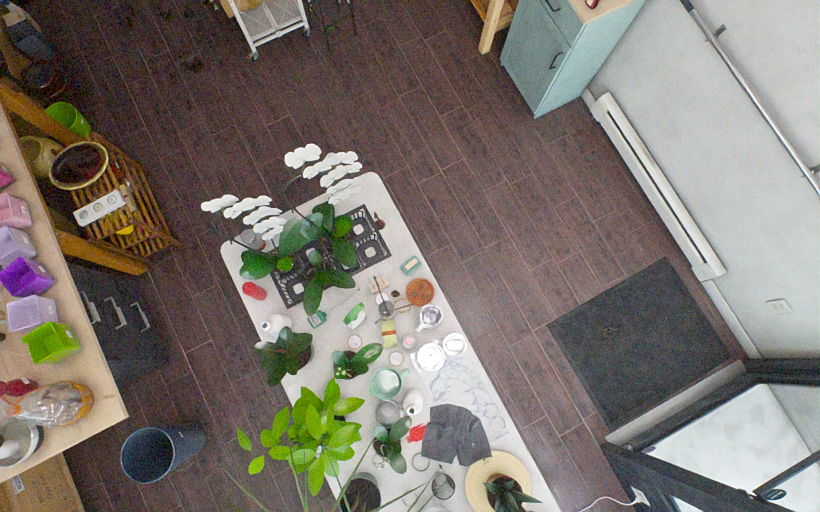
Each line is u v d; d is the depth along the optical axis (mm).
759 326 2443
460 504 1768
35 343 1779
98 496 2445
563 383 2577
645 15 2167
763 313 2375
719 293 2586
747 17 1749
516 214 2742
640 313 2643
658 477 1964
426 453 1784
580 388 2574
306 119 2829
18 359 1829
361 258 1912
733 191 2186
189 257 2671
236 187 2748
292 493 2460
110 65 2874
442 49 2923
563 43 2208
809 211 1890
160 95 2844
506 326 2627
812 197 1851
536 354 2603
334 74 2883
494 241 2712
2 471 1757
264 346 1599
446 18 2961
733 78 1917
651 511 2244
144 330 2373
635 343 2613
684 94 2178
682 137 2312
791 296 2168
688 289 2678
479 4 2733
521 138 2826
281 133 2811
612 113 2614
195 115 2824
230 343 2590
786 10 1617
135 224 2231
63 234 2019
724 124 2059
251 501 2451
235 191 2743
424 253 2694
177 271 2656
